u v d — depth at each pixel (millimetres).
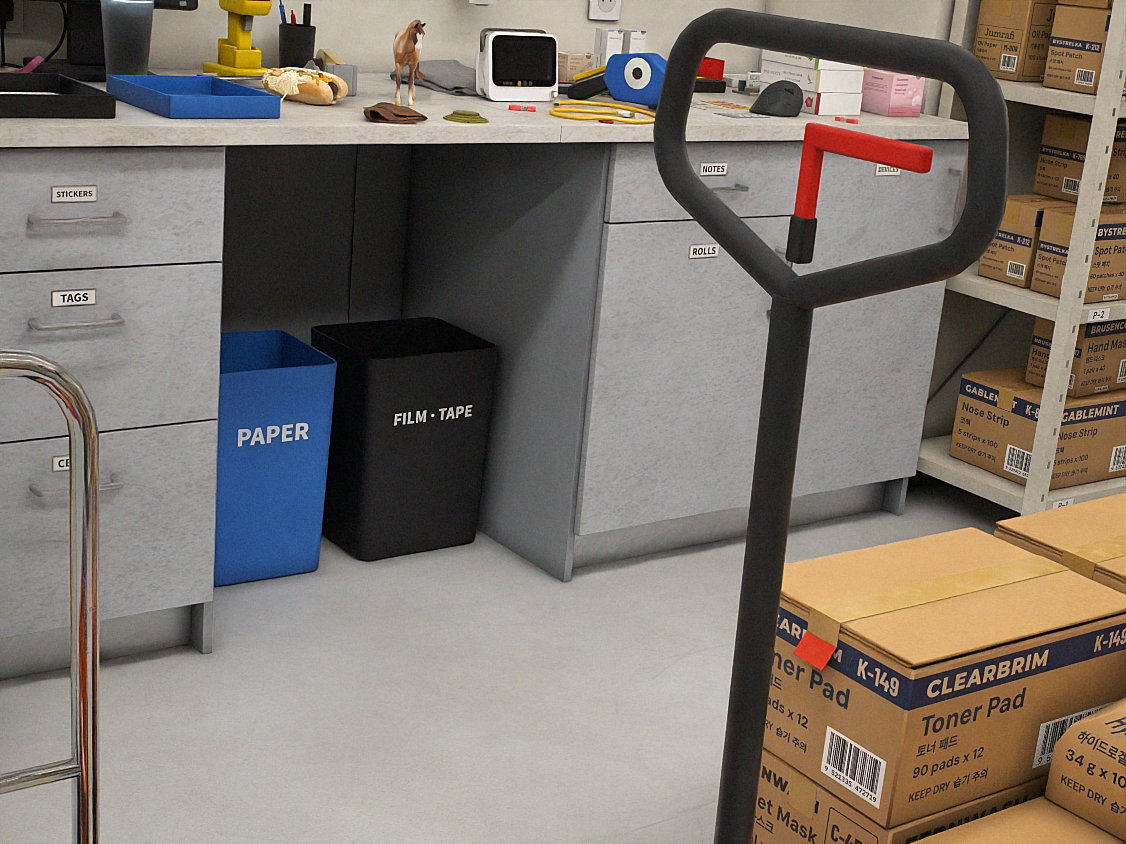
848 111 3486
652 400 3242
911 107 3564
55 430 2533
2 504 2517
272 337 3281
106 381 2559
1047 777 1961
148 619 2805
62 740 2511
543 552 3317
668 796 2513
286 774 2475
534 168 3202
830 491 3740
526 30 3197
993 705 1852
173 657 2810
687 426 3319
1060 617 1904
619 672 2908
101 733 2542
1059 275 3552
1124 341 3745
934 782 1830
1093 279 3520
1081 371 3668
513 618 3087
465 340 3406
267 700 2692
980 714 1842
